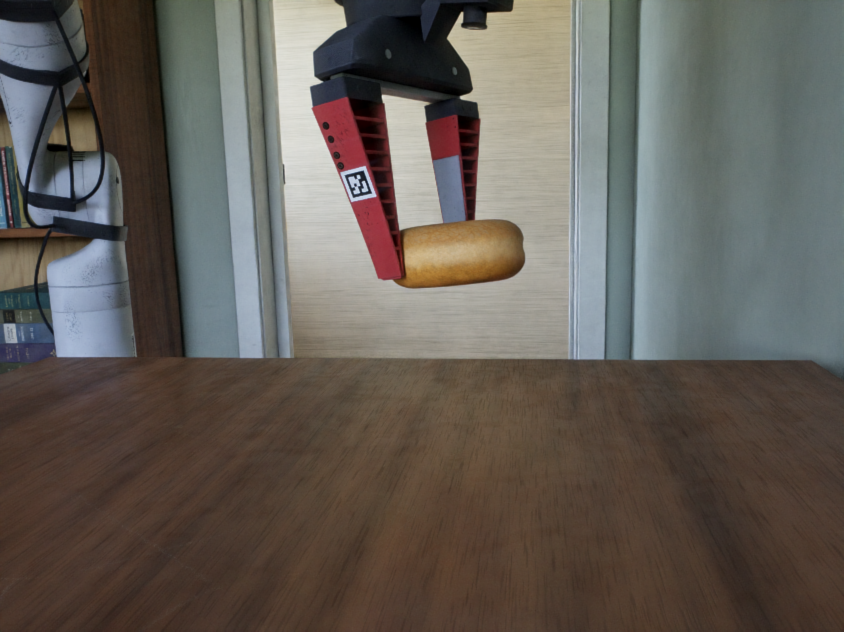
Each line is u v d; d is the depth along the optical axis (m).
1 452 0.447
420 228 0.471
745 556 0.300
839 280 0.623
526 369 0.615
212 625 0.262
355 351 3.543
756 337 0.855
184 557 0.312
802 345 0.709
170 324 2.052
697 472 0.388
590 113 1.862
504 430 0.463
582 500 0.358
